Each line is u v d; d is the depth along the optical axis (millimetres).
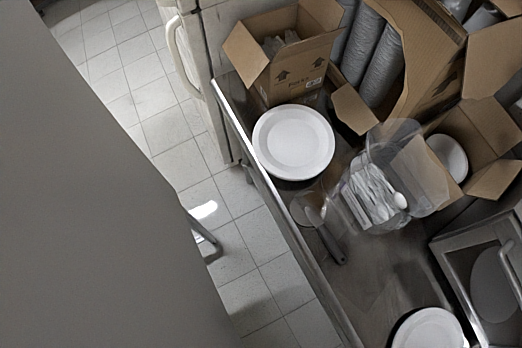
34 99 204
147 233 397
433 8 437
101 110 407
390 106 886
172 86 2013
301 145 789
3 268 108
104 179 317
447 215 755
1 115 149
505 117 575
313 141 794
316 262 712
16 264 119
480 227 488
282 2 832
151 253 373
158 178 664
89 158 294
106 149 366
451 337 611
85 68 2108
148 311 269
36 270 135
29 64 208
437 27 452
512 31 459
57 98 255
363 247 725
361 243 729
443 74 517
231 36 772
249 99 892
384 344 629
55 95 252
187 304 419
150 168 619
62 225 187
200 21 766
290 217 756
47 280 141
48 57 256
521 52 520
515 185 543
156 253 395
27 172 164
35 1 1913
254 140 775
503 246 412
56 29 2342
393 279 692
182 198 1702
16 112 170
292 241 1320
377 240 731
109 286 217
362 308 666
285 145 789
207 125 1574
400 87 917
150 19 2312
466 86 473
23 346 95
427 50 503
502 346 500
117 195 340
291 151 782
